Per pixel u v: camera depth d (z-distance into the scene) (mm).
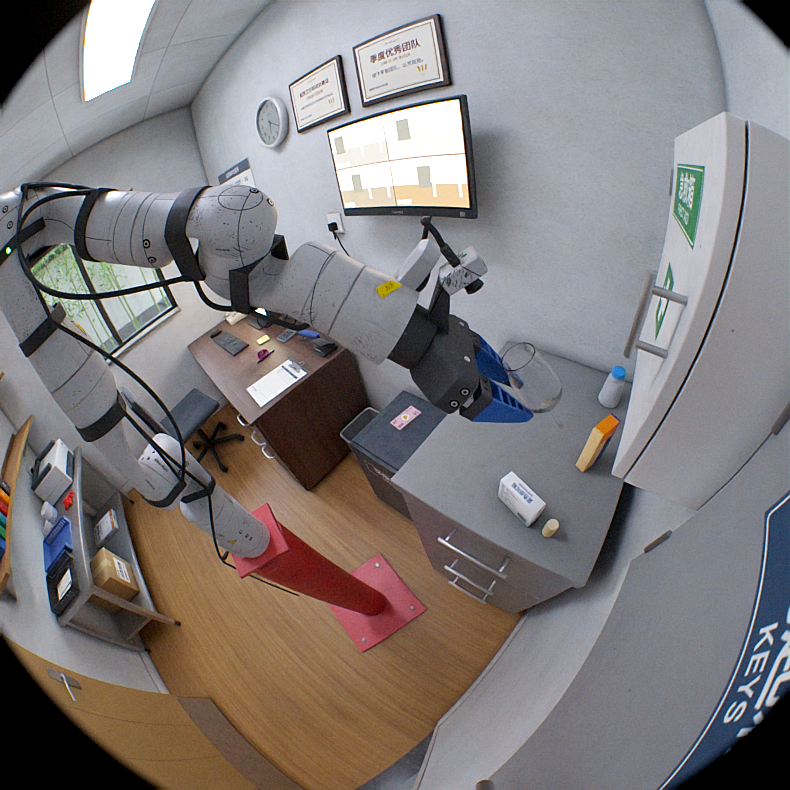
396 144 681
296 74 736
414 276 253
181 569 1303
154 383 1882
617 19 205
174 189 1505
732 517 102
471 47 446
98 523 1220
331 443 1784
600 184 524
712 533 118
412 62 537
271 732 577
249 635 1039
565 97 431
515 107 516
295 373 1504
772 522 60
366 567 1362
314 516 1631
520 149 587
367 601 990
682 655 65
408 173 725
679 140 229
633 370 739
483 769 167
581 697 120
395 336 236
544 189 620
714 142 102
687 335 188
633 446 288
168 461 318
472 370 243
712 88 185
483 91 526
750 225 103
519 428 708
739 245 118
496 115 557
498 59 441
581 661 290
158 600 1089
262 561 497
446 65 507
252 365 1631
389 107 690
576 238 647
